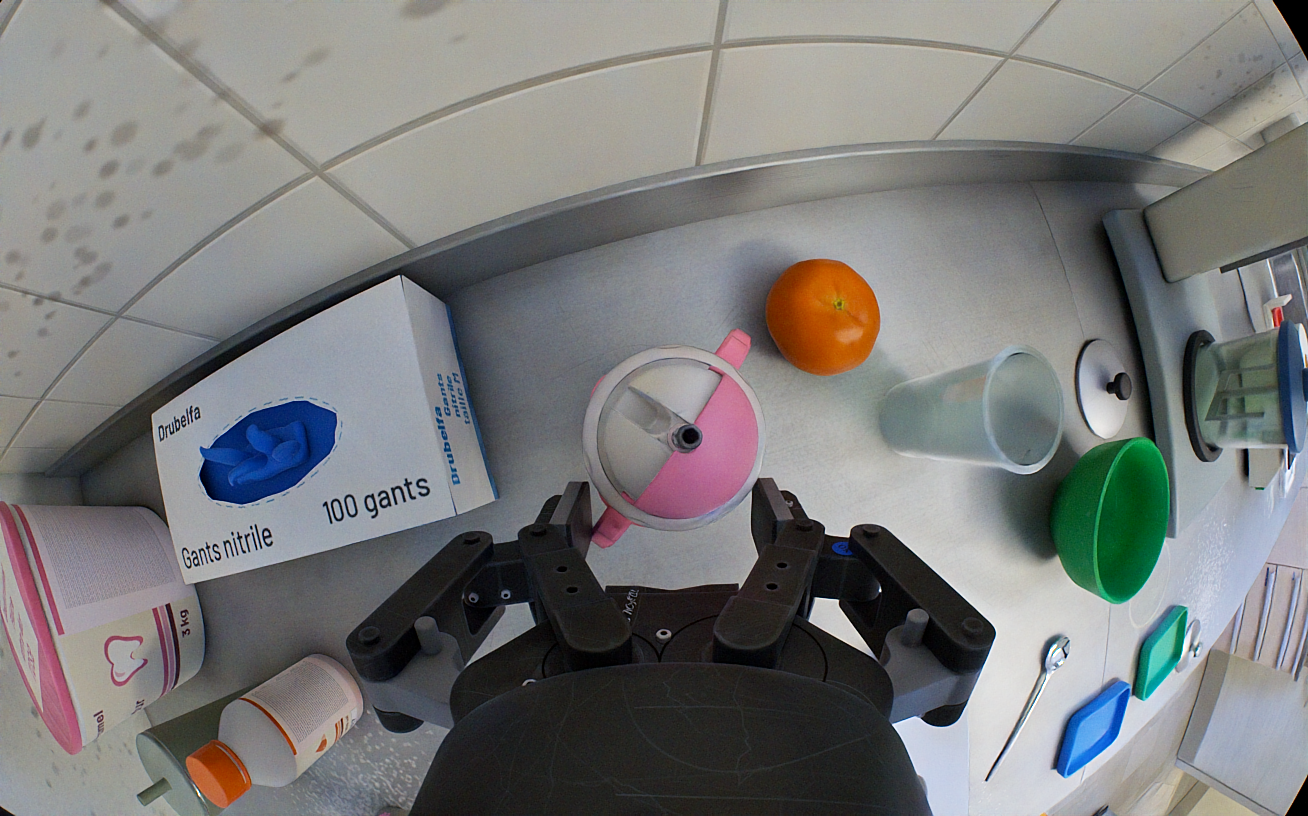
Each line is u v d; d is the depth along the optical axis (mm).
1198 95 105
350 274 232
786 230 289
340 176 152
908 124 209
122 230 102
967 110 193
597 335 289
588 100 159
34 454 195
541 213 231
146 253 123
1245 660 714
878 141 228
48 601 121
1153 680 254
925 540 279
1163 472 202
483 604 132
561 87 148
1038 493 277
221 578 290
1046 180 283
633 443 129
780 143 220
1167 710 1058
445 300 292
